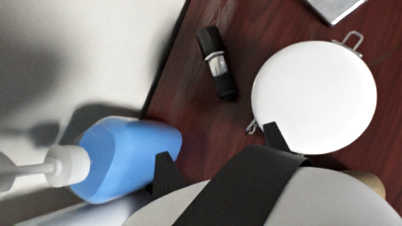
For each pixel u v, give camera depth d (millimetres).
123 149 212
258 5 305
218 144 310
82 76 248
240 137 300
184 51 338
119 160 212
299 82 182
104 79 276
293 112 182
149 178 281
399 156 240
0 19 166
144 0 283
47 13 193
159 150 268
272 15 298
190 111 328
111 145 209
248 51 305
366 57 258
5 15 167
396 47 248
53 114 234
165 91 344
